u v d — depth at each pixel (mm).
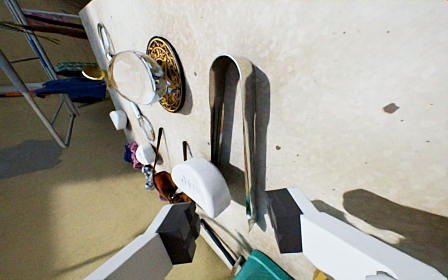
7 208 381
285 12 73
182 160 245
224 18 97
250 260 173
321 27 66
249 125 104
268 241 161
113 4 200
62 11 1252
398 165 66
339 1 60
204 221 283
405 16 51
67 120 874
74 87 486
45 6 1180
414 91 55
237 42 97
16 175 478
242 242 207
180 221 51
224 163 162
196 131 177
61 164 540
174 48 145
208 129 158
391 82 58
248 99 95
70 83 502
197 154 199
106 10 224
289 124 94
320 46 69
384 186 72
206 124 157
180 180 163
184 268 300
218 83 111
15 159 544
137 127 370
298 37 73
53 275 276
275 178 119
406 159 64
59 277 274
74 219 369
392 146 65
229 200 120
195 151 199
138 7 161
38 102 1114
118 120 386
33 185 450
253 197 136
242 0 85
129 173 526
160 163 350
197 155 200
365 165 75
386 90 60
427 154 59
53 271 281
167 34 144
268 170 121
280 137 102
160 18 142
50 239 327
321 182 94
